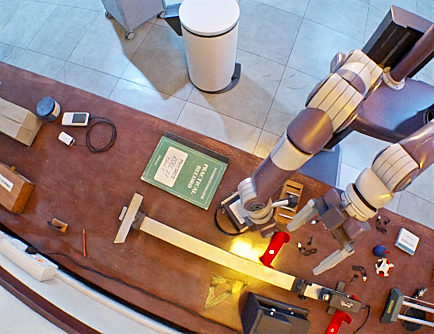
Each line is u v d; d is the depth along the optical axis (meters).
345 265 0.962
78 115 1.072
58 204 1.014
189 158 1.046
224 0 1.454
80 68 2.140
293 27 2.237
